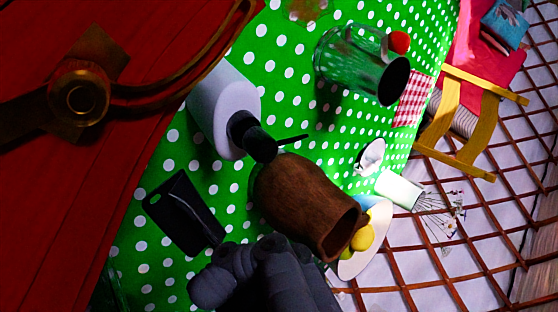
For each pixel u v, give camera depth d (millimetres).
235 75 165
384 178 746
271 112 302
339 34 368
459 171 2577
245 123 163
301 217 265
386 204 647
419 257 1735
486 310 1518
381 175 749
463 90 1903
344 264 541
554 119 3176
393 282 1470
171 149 142
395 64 429
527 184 2652
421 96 840
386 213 666
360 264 580
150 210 105
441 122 1227
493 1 2423
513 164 2783
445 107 1230
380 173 752
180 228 148
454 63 2043
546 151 2976
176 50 50
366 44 371
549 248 1906
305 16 306
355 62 352
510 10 2464
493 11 2357
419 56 724
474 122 1766
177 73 51
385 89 430
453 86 1225
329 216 280
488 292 1658
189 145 169
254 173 277
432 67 843
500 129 3050
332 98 436
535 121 3189
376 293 1337
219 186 222
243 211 272
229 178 240
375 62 354
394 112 708
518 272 1886
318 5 321
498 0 2463
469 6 1906
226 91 149
